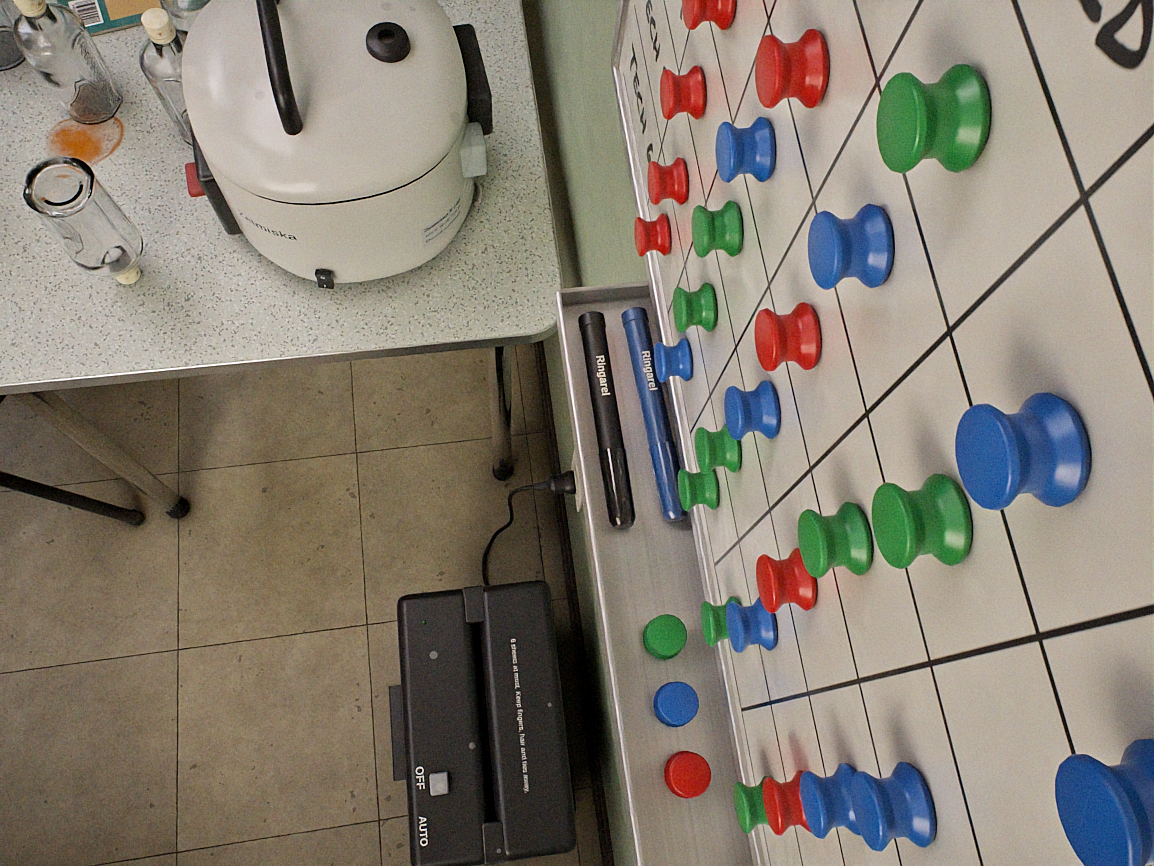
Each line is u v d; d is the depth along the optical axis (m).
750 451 0.439
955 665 0.263
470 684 1.215
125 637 1.597
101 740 1.541
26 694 1.556
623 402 0.608
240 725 1.563
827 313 0.328
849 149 0.296
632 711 0.544
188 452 1.711
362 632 1.627
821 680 0.375
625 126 0.643
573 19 0.930
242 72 0.856
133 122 1.081
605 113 0.805
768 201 0.377
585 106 0.913
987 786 0.253
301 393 1.764
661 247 0.557
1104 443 0.191
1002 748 0.243
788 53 0.305
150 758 1.537
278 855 1.503
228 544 1.661
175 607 1.619
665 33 0.516
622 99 0.650
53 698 1.557
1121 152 0.177
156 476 1.692
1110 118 0.179
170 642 1.599
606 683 1.279
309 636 1.618
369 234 0.922
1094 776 0.176
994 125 0.217
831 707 0.367
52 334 0.989
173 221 1.043
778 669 0.432
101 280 1.013
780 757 0.444
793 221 0.352
